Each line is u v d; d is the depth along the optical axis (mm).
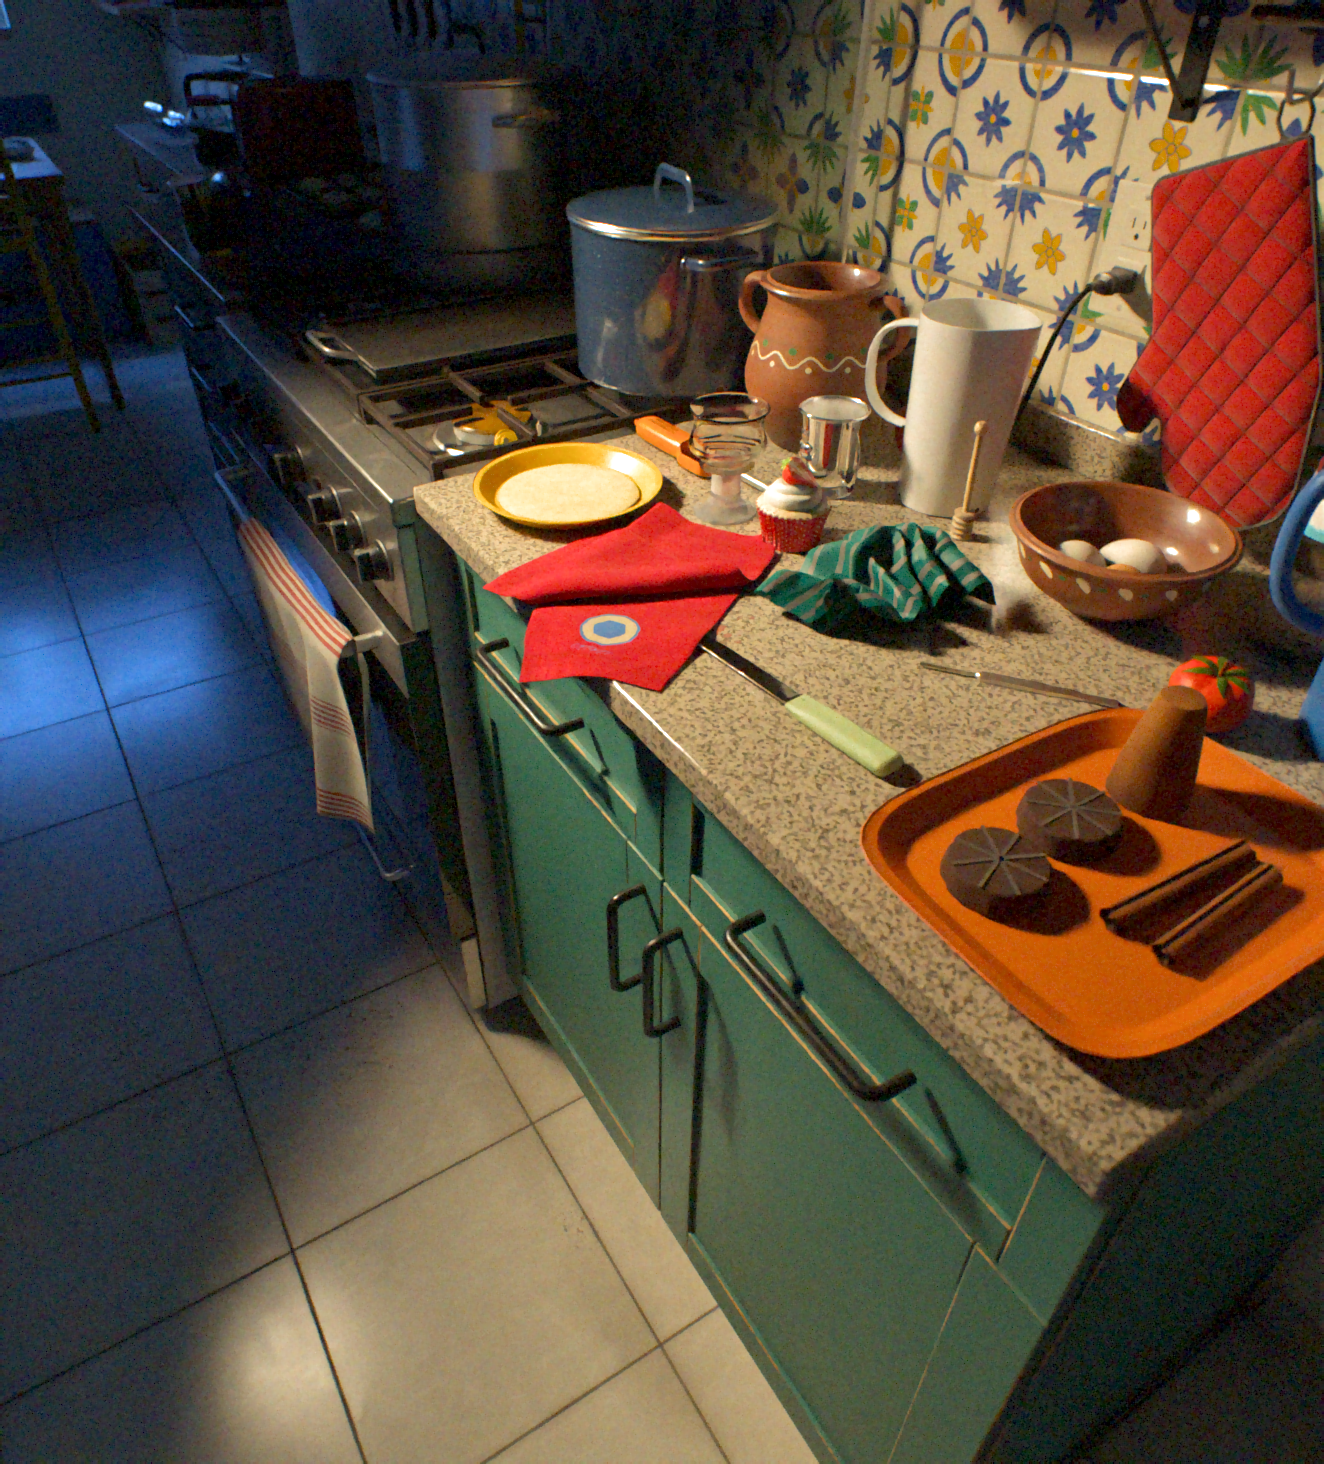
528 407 1307
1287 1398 1214
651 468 1057
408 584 1140
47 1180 1427
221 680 2376
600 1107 1352
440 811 1342
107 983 1694
